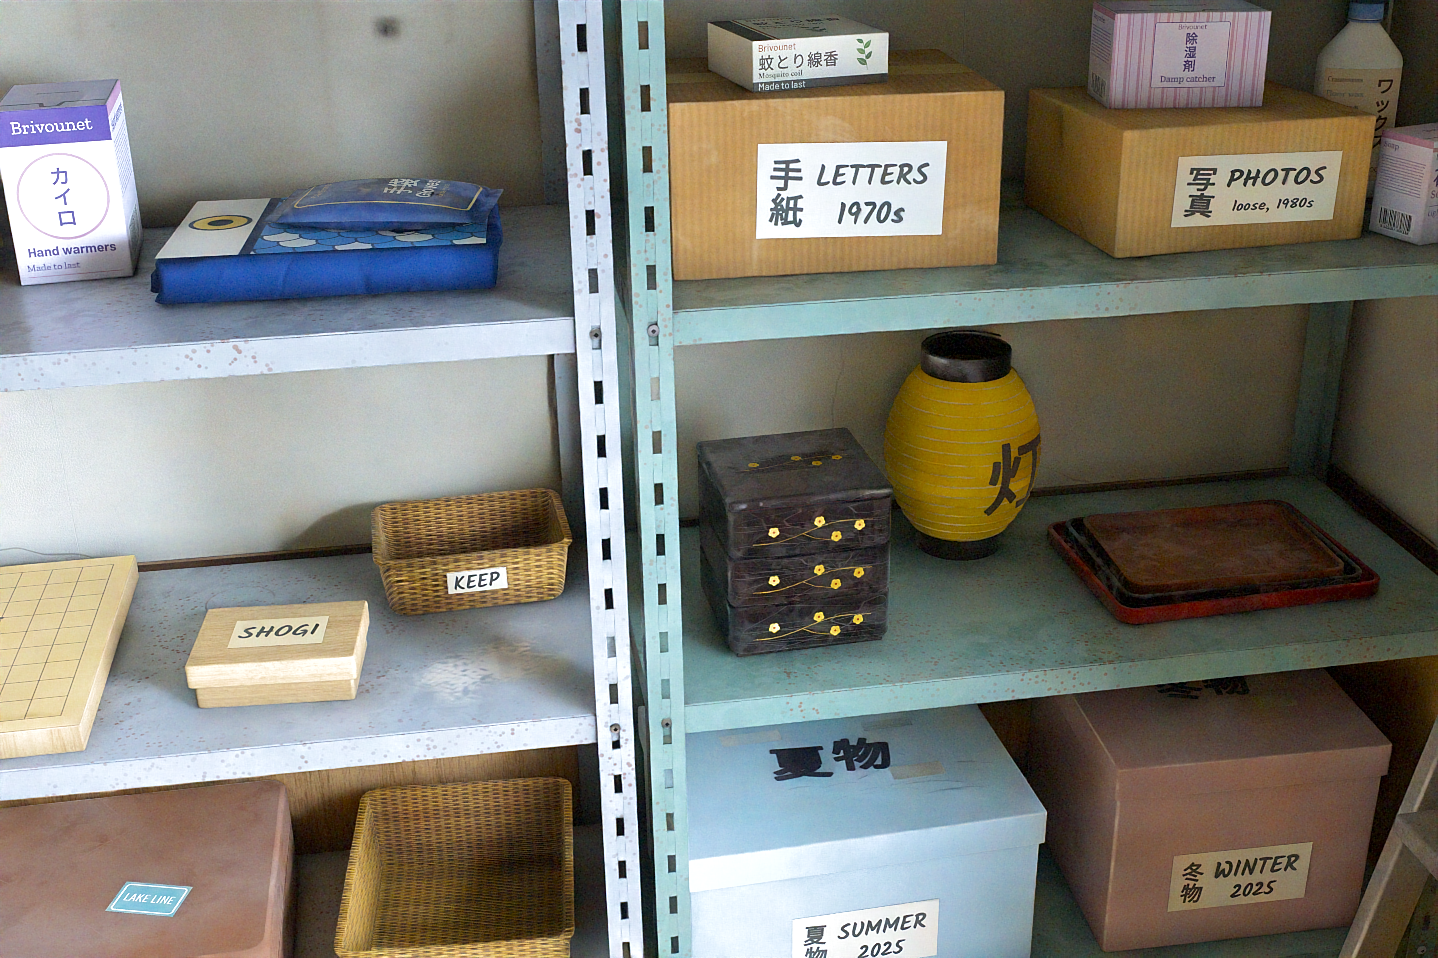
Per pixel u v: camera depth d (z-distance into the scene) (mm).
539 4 1677
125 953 1647
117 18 1629
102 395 1774
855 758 1832
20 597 1729
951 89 1466
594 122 1337
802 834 1704
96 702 1568
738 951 1728
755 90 1464
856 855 1704
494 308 1425
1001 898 1771
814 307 1433
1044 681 1625
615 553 1490
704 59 1634
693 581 1803
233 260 1430
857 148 1462
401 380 1823
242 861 1786
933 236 1504
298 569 1844
